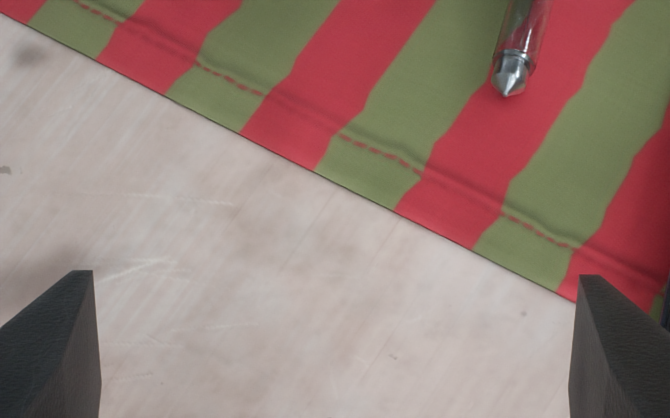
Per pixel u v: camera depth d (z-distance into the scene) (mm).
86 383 121
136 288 310
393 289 308
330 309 307
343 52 334
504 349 302
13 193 322
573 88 327
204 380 301
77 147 326
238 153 324
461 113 326
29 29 341
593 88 327
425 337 303
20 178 323
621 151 320
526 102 326
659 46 331
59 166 324
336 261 312
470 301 307
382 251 312
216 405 298
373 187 318
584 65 329
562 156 320
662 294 305
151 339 305
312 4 340
